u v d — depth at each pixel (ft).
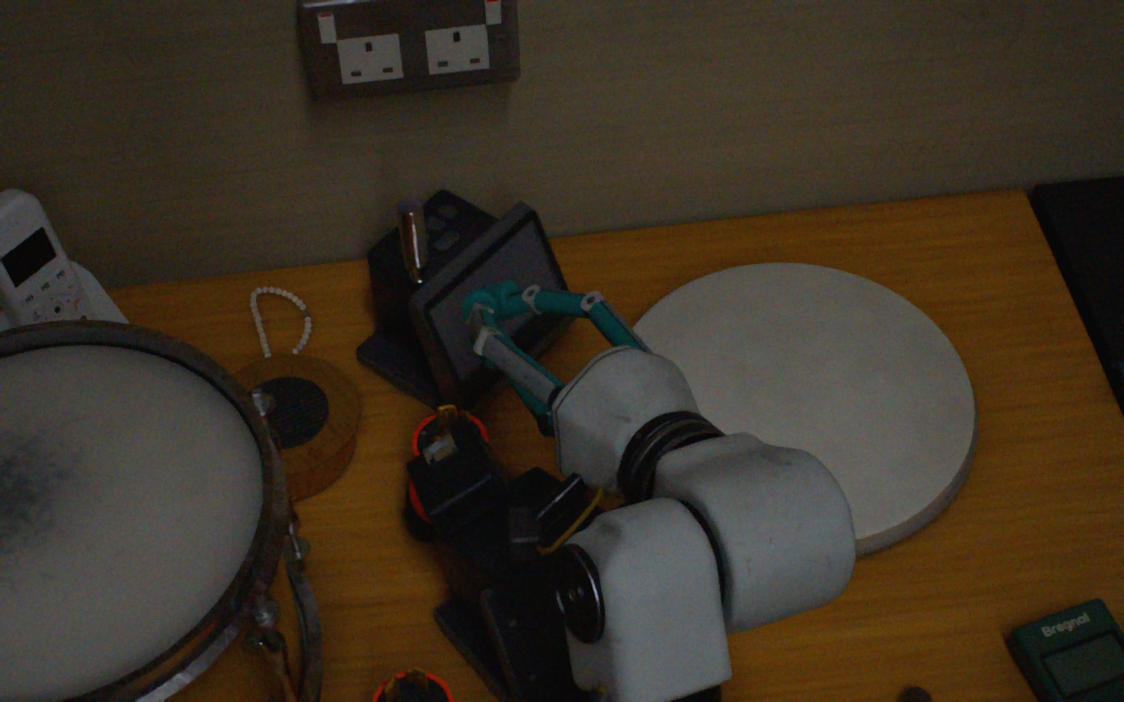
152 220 4.203
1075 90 4.256
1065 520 3.699
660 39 3.972
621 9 3.891
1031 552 3.647
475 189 4.265
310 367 4.031
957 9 4.009
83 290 3.794
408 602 3.619
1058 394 3.937
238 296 4.230
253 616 2.926
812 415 3.828
